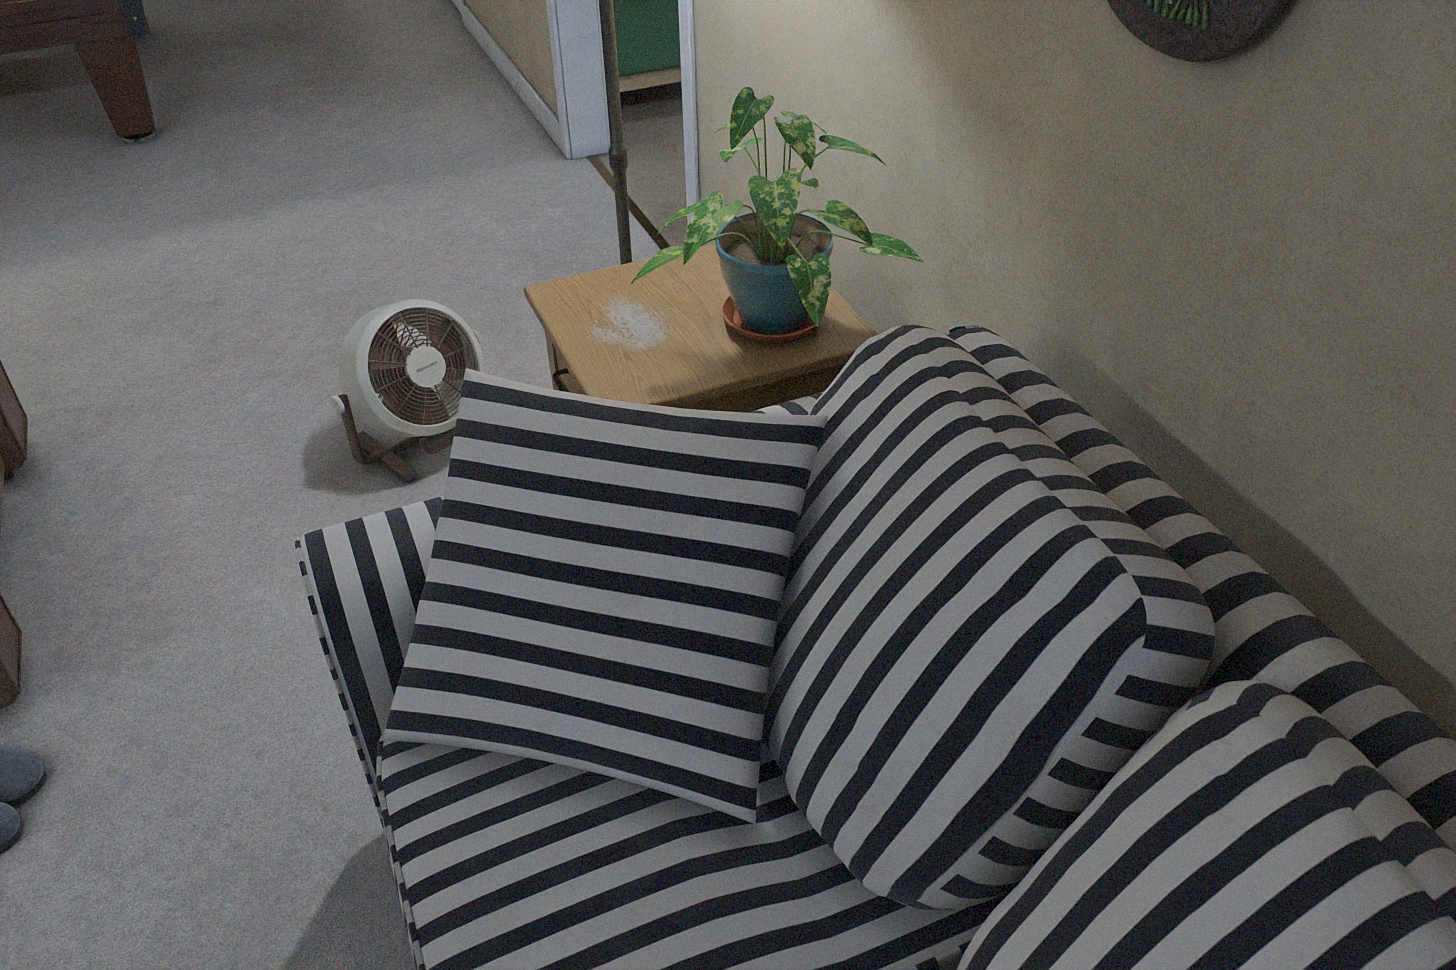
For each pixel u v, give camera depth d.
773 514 1.370
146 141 3.972
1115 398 1.554
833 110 2.067
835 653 1.293
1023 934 1.083
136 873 1.871
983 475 1.245
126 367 2.951
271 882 1.855
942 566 1.220
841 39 1.974
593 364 1.853
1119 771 1.083
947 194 1.799
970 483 1.246
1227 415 1.371
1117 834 1.040
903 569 1.251
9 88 4.348
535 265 3.295
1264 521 1.361
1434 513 1.146
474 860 1.347
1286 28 1.155
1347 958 0.864
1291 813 0.942
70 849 1.907
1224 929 0.933
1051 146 1.538
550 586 1.377
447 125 4.023
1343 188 1.143
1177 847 0.990
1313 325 1.221
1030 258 1.646
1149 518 1.302
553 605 1.373
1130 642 1.098
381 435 2.720
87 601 2.332
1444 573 1.153
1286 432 1.294
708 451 1.387
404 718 1.441
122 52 3.764
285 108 4.159
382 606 1.502
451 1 4.982
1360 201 1.129
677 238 3.396
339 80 4.345
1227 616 1.197
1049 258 1.606
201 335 3.056
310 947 1.771
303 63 4.480
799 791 1.338
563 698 1.363
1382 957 0.854
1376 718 1.086
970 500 1.235
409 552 1.529
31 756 1.999
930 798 1.198
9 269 3.335
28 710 2.126
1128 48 1.361
